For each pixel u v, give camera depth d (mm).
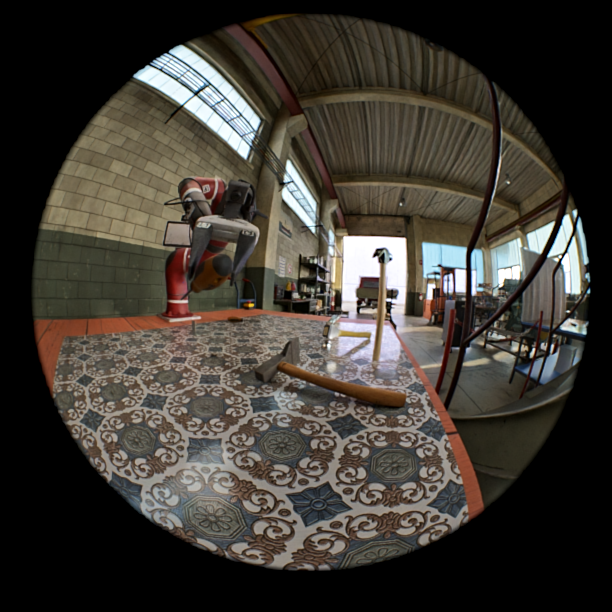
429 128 2615
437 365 2027
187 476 67
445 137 2629
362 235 9656
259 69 1297
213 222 235
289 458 135
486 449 191
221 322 867
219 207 283
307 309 3663
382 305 459
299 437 174
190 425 149
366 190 7070
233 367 367
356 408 242
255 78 1394
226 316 1082
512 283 1807
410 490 66
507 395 726
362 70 1335
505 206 3675
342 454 142
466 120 1526
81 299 419
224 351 461
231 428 170
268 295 2514
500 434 170
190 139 1082
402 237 8942
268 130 2405
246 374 343
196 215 430
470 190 4433
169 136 821
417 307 8538
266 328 838
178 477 60
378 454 134
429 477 73
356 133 3760
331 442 165
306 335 755
